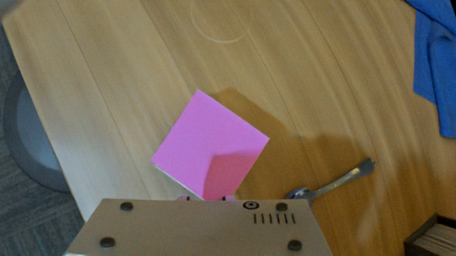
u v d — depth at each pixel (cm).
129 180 36.4
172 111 35.4
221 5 34.2
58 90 39.1
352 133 29.4
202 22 34.8
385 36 27.9
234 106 33.6
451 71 23.0
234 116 26.5
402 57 27.1
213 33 34.4
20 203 141.7
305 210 12.7
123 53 37.2
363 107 29.1
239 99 33.5
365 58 29.0
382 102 28.2
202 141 27.1
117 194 36.7
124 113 36.9
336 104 30.2
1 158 145.1
